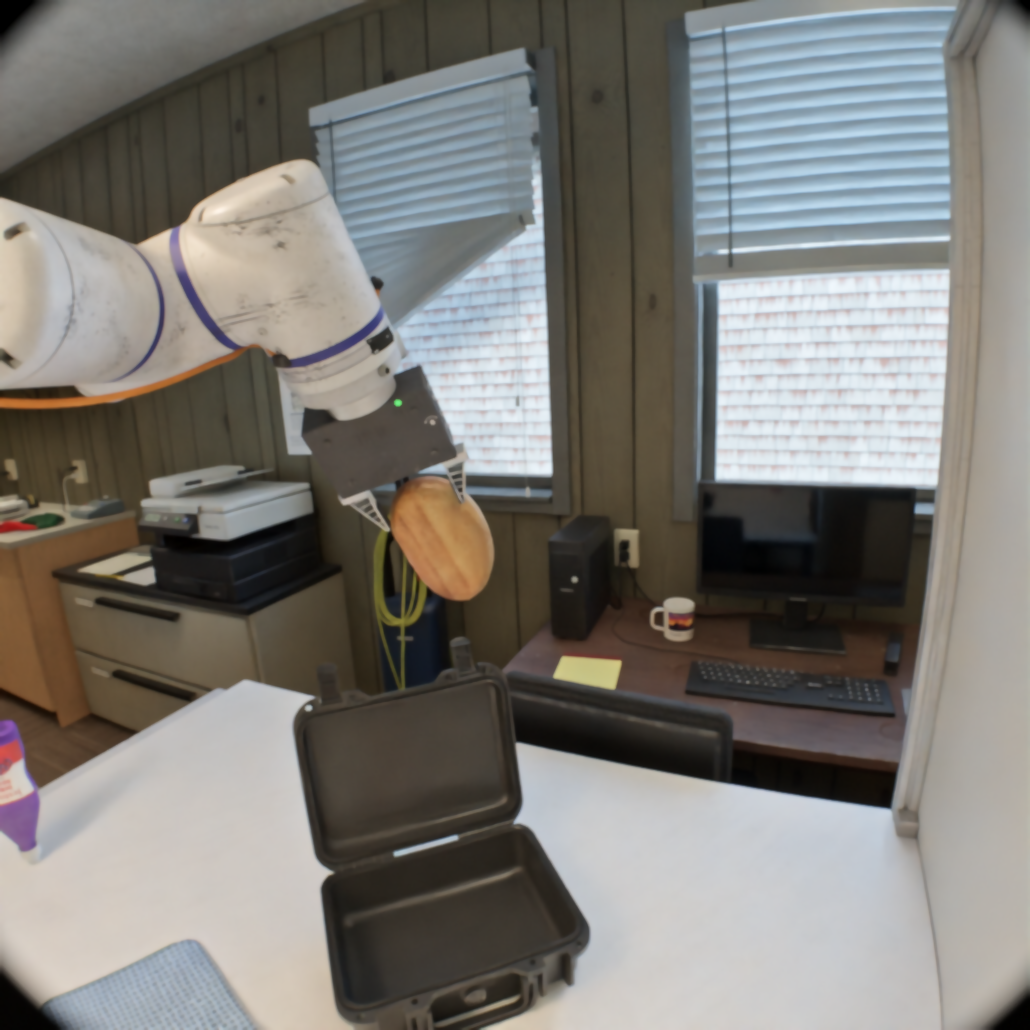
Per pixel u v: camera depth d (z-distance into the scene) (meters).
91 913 0.689
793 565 1.568
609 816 0.879
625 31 1.594
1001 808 0.494
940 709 0.744
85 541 2.650
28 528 2.508
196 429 2.575
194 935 0.672
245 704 1.230
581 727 1.074
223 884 0.757
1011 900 0.429
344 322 0.447
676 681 1.419
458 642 0.807
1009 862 0.453
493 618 2.184
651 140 1.638
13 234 0.261
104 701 2.512
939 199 1.361
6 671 2.636
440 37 1.796
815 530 1.531
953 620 0.723
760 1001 0.573
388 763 0.762
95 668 2.476
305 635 2.237
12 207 0.258
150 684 2.266
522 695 1.115
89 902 0.707
